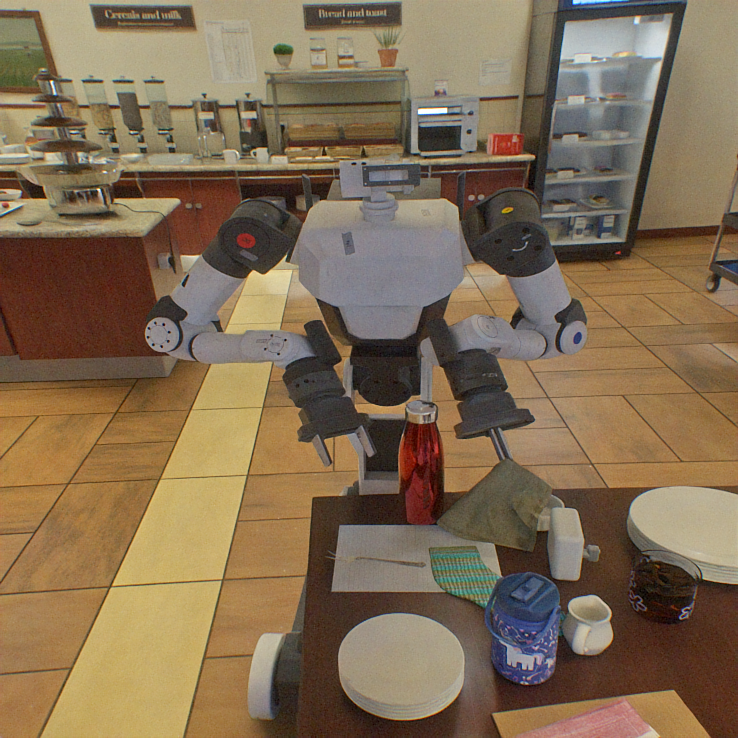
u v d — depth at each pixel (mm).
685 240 5886
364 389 1482
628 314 4305
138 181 4992
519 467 1172
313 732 866
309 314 4487
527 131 5270
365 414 1233
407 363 1423
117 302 3341
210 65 5244
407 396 1488
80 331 3413
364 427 1224
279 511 2500
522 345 1333
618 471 2692
